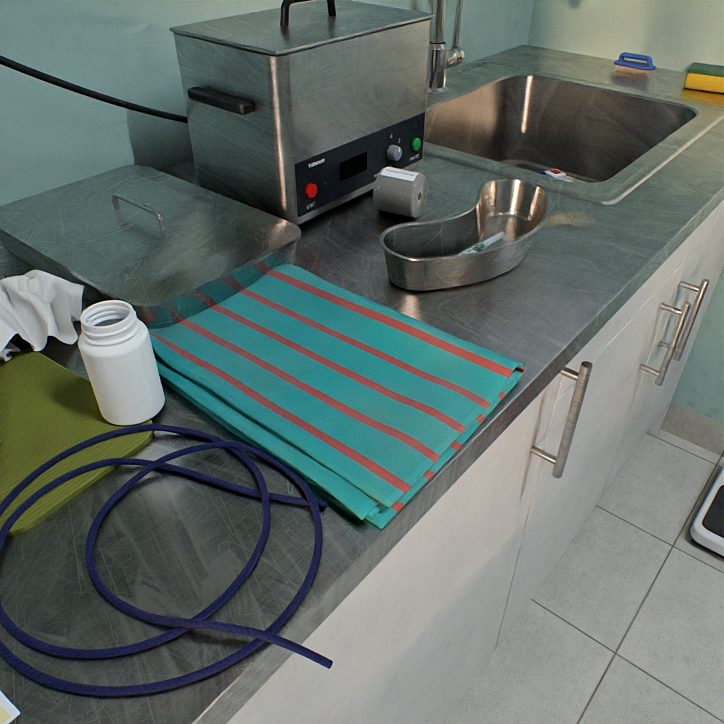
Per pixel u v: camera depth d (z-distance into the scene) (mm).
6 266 682
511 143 1381
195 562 400
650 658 1302
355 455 456
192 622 358
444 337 555
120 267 595
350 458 454
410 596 648
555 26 1492
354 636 569
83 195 721
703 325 1606
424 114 847
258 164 714
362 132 766
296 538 415
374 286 660
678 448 1769
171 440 483
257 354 553
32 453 465
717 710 1224
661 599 1406
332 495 433
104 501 437
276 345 563
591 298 647
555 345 584
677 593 1418
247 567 392
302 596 379
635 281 692
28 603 377
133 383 466
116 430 478
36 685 340
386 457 454
